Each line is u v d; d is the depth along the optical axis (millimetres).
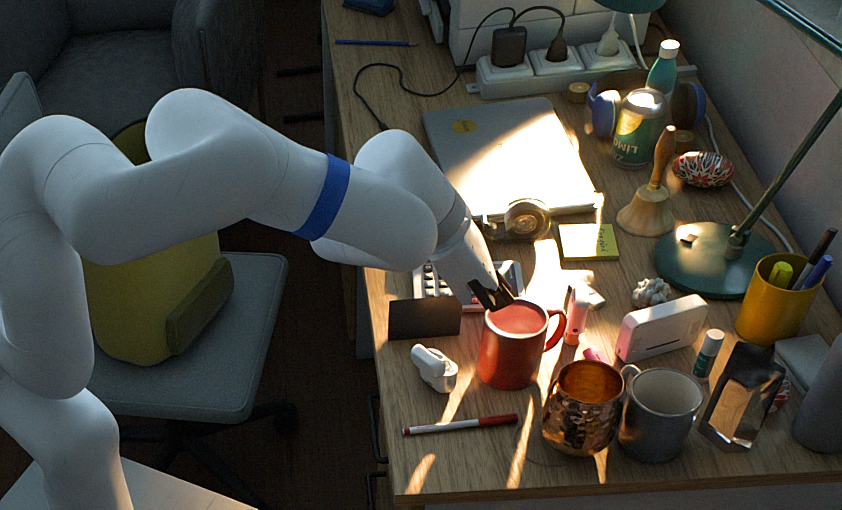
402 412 1318
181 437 2207
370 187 937
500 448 1249
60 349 944
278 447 2293
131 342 1817
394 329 1388
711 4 1627
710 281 1334
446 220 1072
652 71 1494
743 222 1294
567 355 1327
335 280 2622
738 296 1325
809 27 1094
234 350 1860
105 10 2699
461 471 1238
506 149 1603
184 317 1801
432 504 1256
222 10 2271
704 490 1195
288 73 3317
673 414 1199
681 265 1362
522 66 1707
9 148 875
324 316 2542
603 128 1573
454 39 1790
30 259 882
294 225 953
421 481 1240
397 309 1358
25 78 1823
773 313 1229
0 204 876
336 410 2332
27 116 1814
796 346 1235
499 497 1223
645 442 1165
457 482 1229
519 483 1210
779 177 1215
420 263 1001
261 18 2739
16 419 1061
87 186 787
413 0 2014
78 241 805
